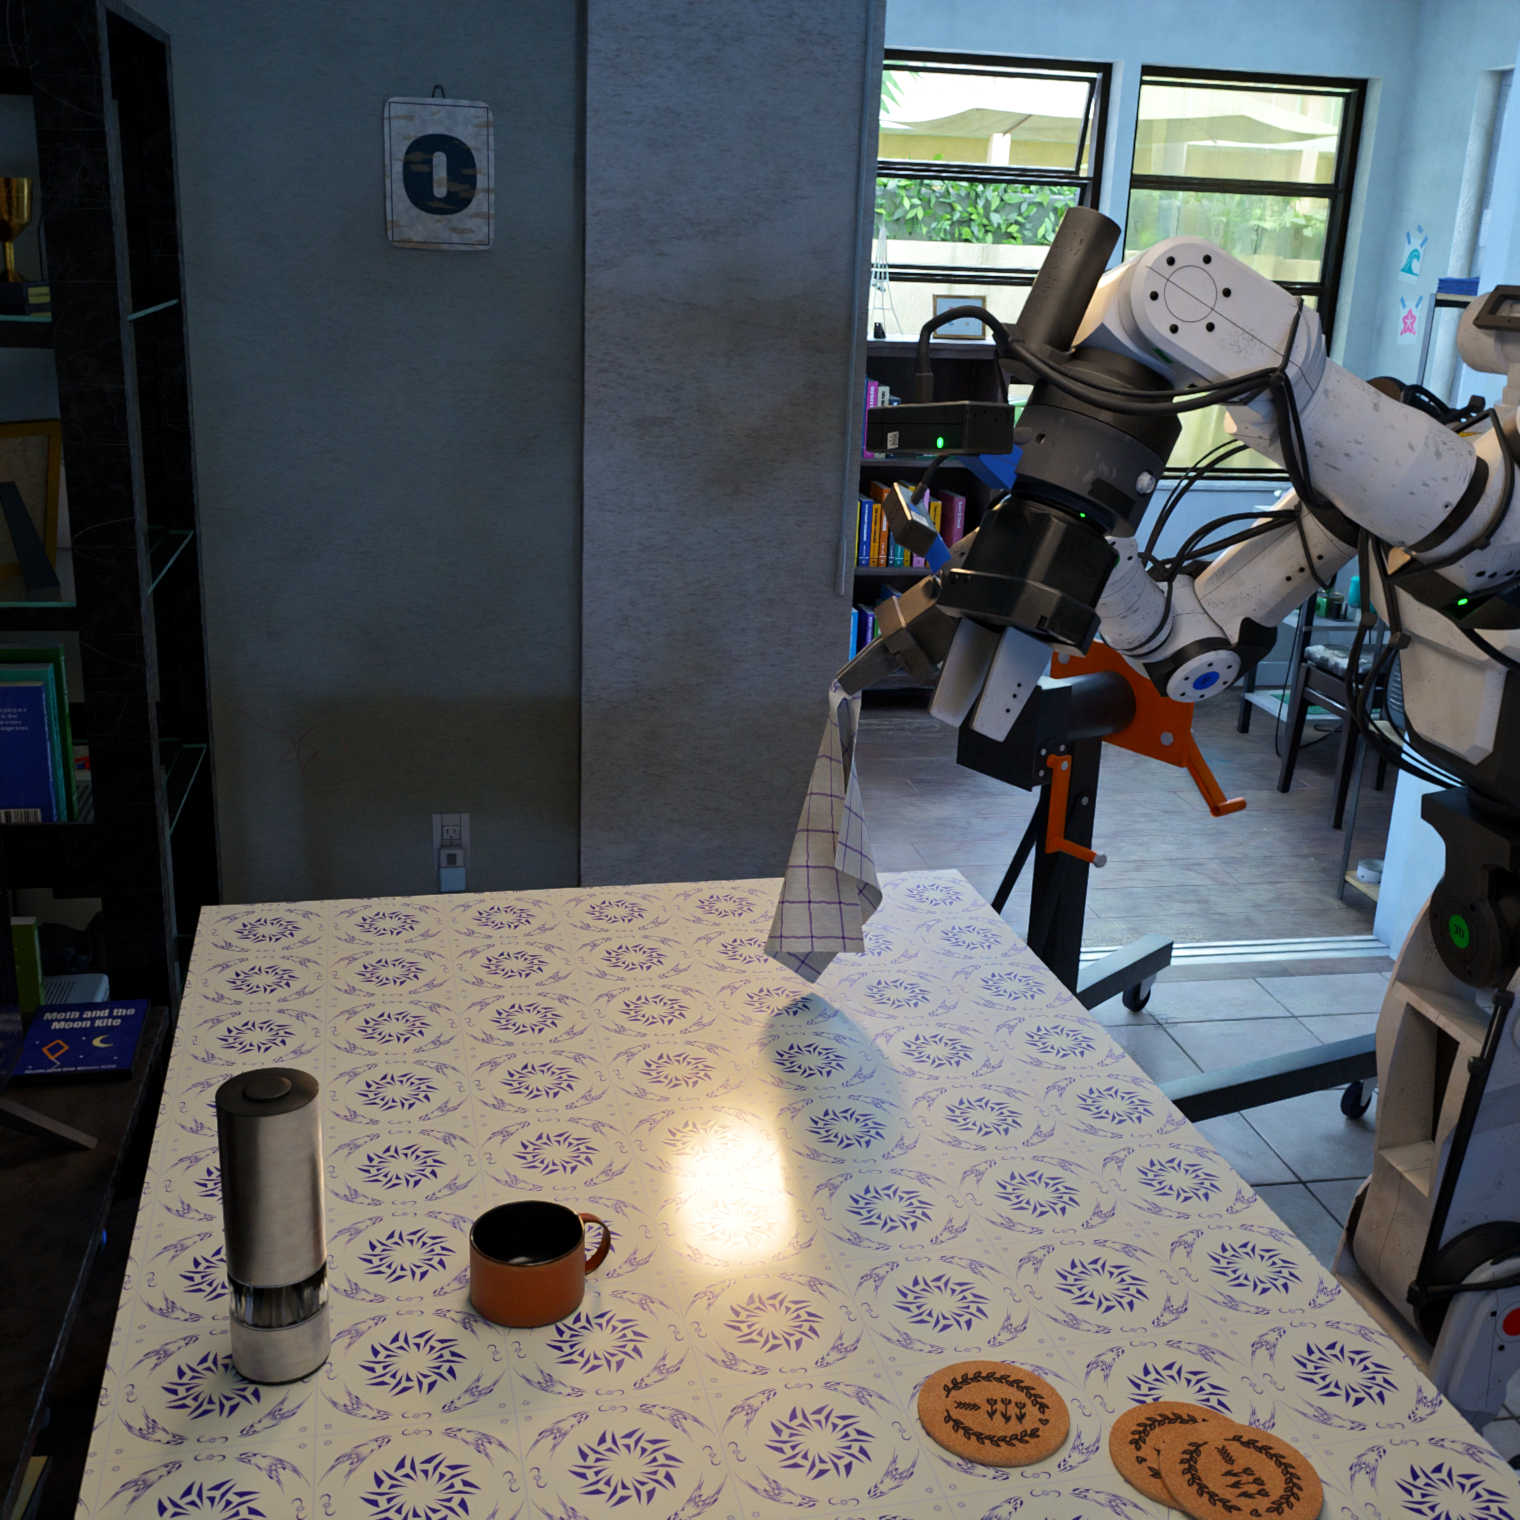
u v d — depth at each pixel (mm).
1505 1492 1060
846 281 2941
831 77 2832
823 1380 1137
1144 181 5659
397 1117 1444
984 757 2679
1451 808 1469
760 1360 1154
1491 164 5337
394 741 3121
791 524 3056
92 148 1859
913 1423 1099
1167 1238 1316
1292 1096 3007
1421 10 5559
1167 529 5964
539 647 3117
